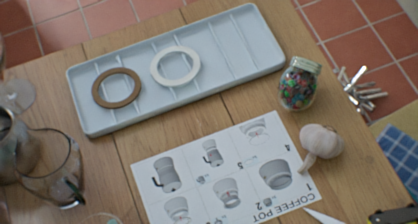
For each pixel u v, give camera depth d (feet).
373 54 6.331
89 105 3.272
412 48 6.310
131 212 2.929
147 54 3.404
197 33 3.438
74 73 3.392
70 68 3.364
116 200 2.972
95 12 7.116
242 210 2.862
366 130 3.002
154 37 3.404
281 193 2.882
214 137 3.085
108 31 6.940
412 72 6.160
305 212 2.821
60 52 3.503
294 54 3.293
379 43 6.393
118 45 3.477
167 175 3.006
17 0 7.375
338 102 3.104
